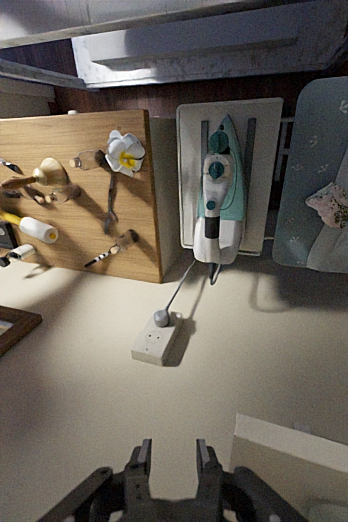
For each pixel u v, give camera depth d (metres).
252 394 0.424
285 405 0.405
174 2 0.426
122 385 0.449
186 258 0.874
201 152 0.549
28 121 0.611
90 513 0.144
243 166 0.529
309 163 0.483
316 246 0.553
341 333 0.538
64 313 0.634
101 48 1.052
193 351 0.510
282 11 0.826
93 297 0.690
